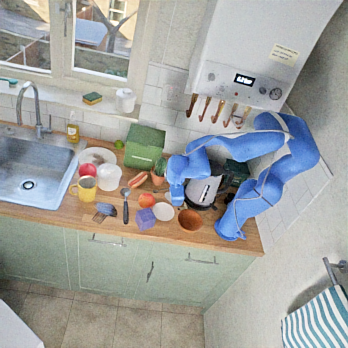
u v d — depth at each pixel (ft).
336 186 2.727
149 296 5.244
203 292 5.071
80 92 4.766
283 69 3.143
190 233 3.818
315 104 3.338
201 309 5.976
